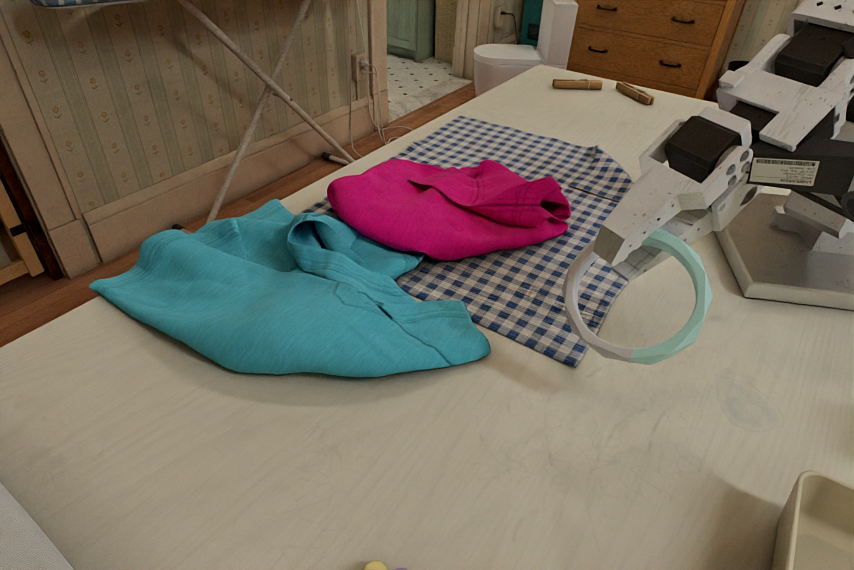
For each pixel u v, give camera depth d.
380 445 0.318
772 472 0.313
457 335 0.380
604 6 3.146
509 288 0.437
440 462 0.311
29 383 0.346
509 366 0.371
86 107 1.680
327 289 0.388
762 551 0.276
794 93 0.299
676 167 0.316
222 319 0.369
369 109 2.743
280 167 2.412
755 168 0.305
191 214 2.119
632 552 0.274
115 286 0.415
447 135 0.669
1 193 1.588
